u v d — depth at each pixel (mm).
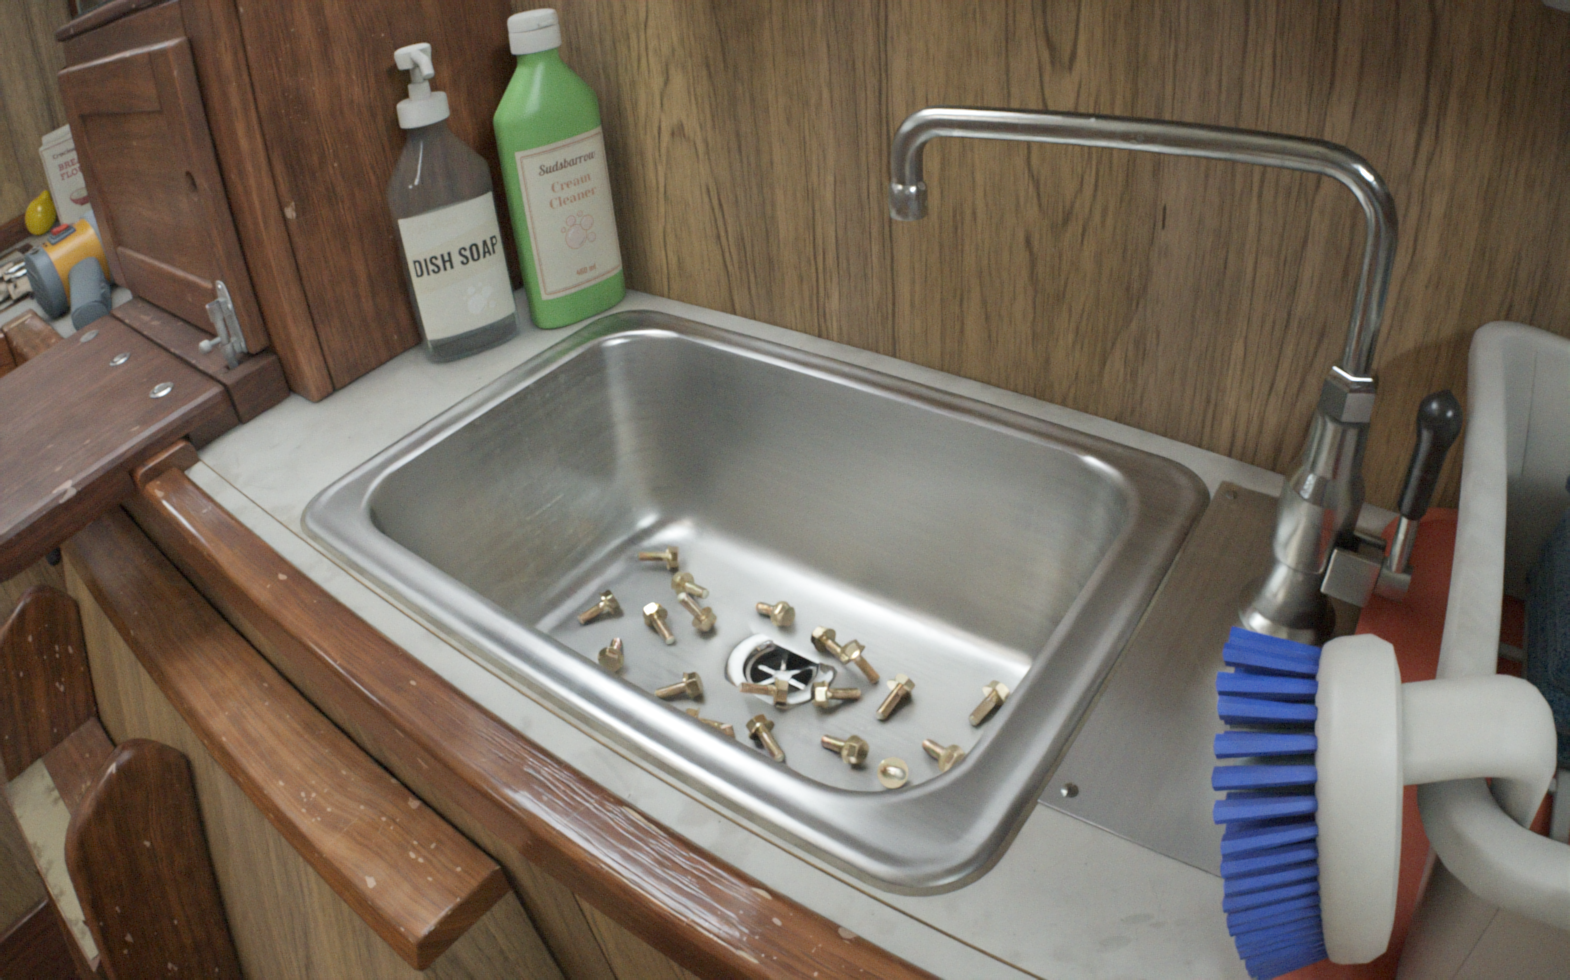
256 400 627
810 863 336
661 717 394
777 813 352
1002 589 600
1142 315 510
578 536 699
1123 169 471
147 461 561
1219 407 509
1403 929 275
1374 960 268
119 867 578
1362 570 361
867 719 585
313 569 488
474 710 393
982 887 322
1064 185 497
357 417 617
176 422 576
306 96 548
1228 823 188
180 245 639
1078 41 447
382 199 628
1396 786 164
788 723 587
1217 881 311
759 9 544
